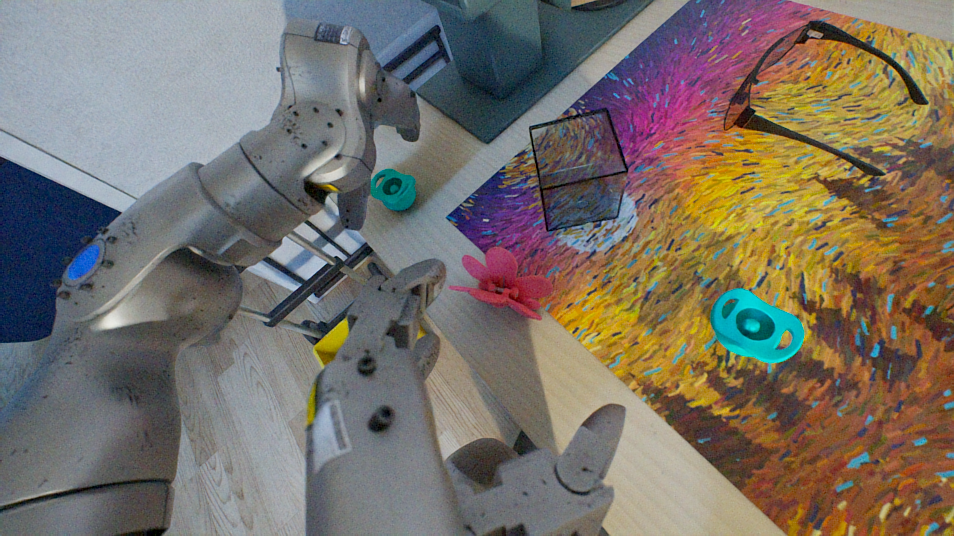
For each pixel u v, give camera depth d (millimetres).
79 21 727
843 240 299
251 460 1289
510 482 116
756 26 419
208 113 966
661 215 348
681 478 260
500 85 440
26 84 734
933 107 329
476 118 457
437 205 423
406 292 169
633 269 332
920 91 326
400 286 166
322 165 205
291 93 203
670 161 371
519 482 116
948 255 277
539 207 386
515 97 456
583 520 112
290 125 196
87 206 1352
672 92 408
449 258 388
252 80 984
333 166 208
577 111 431
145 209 188
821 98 360
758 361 278
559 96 449
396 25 1144
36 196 1228
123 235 183
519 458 128
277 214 207
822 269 294
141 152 925
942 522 219
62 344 174
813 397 260
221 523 1220
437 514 88
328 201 1291
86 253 183
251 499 1229
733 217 330
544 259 359
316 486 88
